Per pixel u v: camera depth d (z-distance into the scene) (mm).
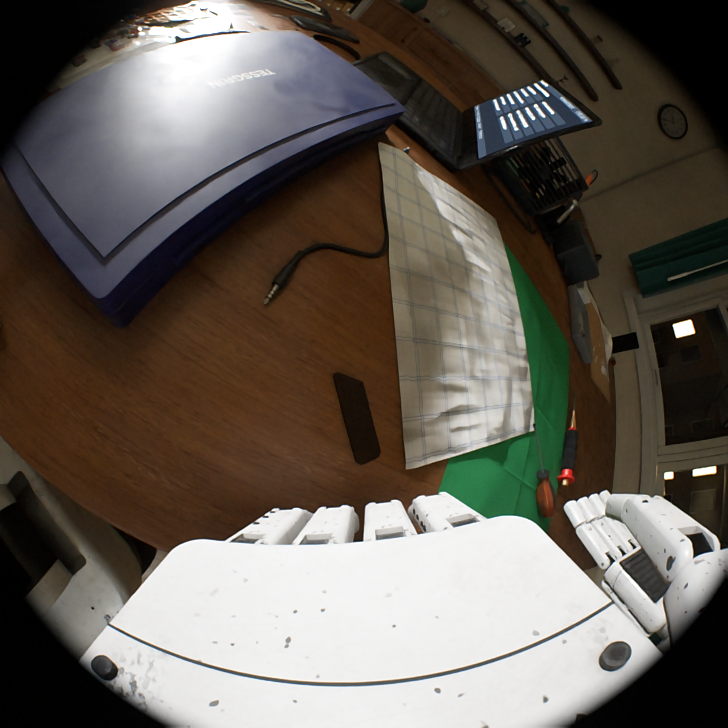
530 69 1066
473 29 950
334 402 170
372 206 224
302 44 167
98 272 73
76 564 249
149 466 104
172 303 125
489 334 286
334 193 203
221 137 110
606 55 623
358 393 181
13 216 58
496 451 259
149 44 103
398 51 427
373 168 238
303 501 146
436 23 993
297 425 154
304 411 158
